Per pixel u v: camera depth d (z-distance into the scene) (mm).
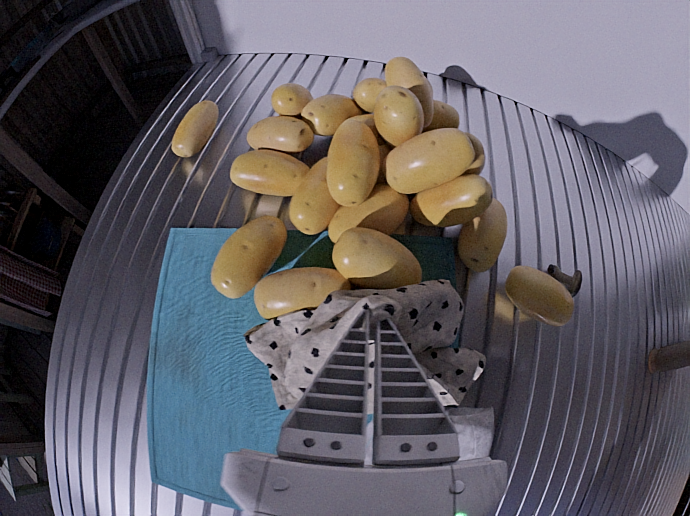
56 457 212
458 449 100
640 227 362
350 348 162
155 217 353
